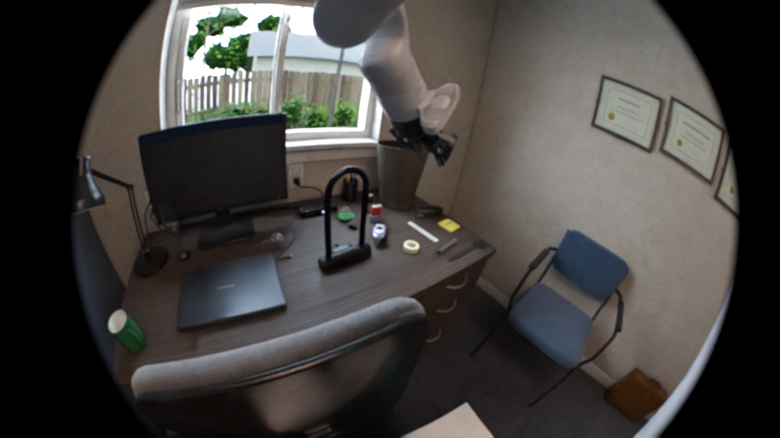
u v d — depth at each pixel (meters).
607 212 0.913
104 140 0.265
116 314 0.194
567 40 0.805
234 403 0.126
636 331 0.758
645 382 0.574
